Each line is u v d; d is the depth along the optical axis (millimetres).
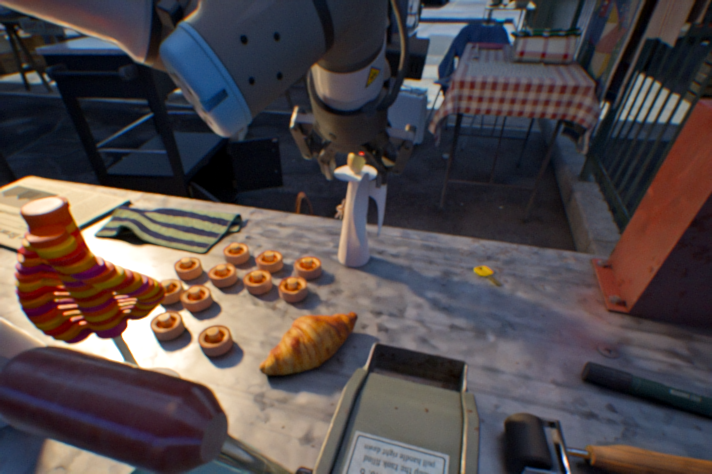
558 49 1964
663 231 449
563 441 339
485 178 2783
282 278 565
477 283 549
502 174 2833
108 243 646
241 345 464
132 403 97
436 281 554
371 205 2486
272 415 389
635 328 476
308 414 390
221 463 134
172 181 1792
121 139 3574
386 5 264
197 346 463
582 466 345
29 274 298
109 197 760
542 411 388
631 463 319
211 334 444
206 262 599
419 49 371
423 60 372
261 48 224
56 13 252
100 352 458
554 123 3313
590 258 592
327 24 237
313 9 226
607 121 2188
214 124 246
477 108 1850
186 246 628
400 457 225
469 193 2599
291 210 2449
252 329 484
